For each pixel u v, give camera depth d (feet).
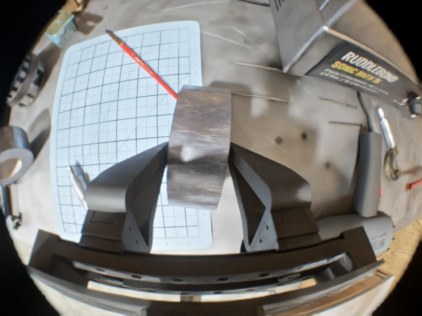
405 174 0.858
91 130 0.689
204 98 0.424
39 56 0.663
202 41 0.753
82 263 0.173
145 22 0.732
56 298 2.888
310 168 0.776
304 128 0.779
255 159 0.349
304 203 0.251
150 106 0.716
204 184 0.415
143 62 0.700
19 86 0.490
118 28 0.719
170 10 0.746
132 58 0.698
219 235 0.732
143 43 0.720
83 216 0.672
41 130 0.666
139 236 0.278
